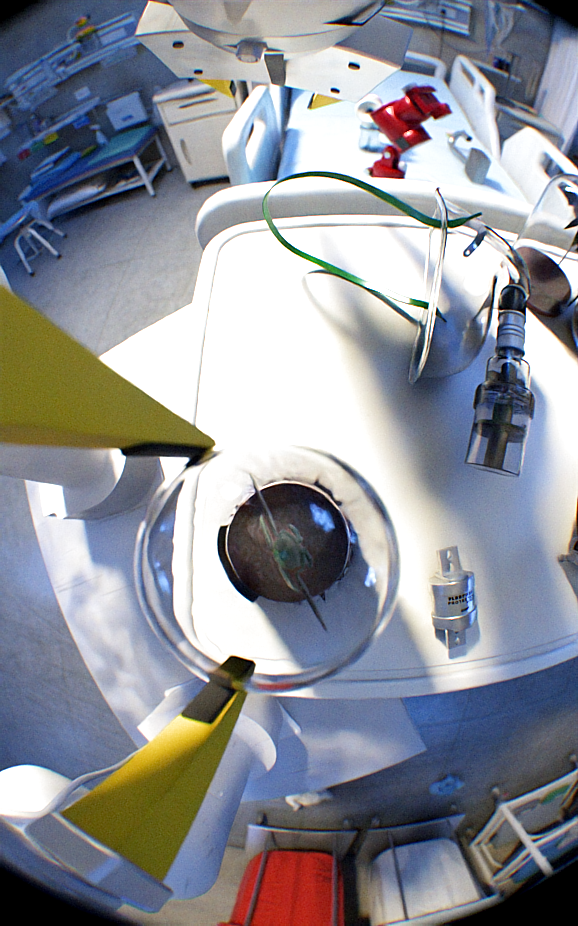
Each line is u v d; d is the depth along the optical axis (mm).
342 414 205
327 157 692
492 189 618
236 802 132
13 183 1428
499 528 175
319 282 232
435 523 182
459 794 644
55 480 242
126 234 1566
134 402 61
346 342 217
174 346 409
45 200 1622
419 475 190
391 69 63
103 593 338
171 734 53
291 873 333
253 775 202
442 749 761
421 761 757
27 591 1090
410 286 224
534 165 529
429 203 265
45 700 938
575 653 137
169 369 401
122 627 325
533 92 566
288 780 252
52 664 992
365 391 207
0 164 1120
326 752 262
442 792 653
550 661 141
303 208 303
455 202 254
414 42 571
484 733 751
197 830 83
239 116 454
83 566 349
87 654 318
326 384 211
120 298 1411
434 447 193
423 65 741
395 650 165
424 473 190
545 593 158
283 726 274
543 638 149
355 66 68
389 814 665
